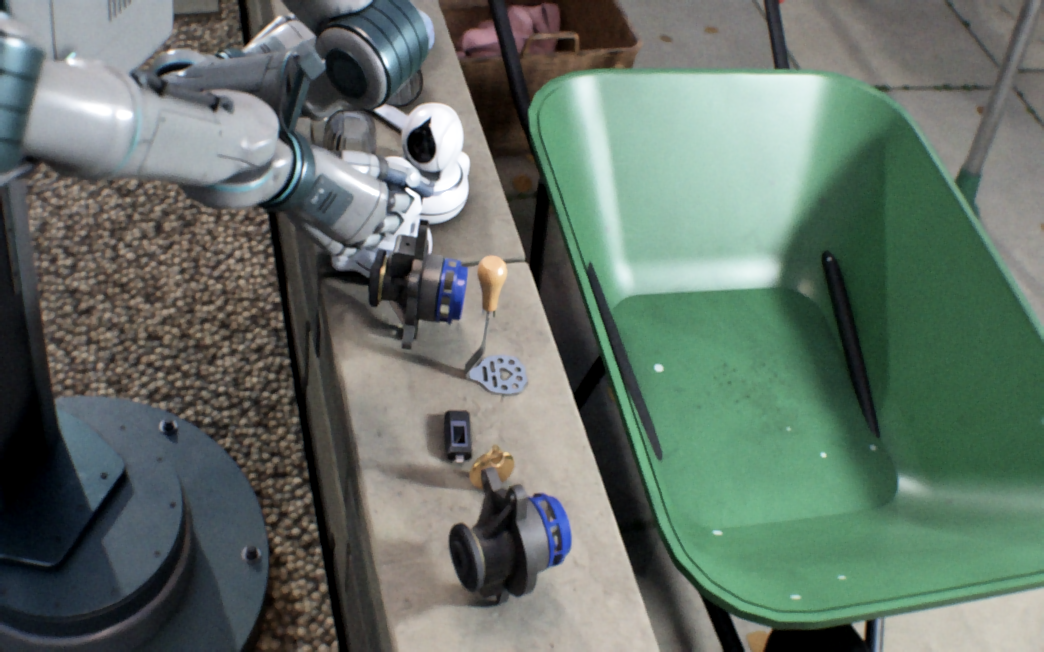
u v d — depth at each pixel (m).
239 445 1.931
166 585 1.628
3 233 1.422
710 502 1.662
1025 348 1.609
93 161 0.797
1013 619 2.006
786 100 1.930
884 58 3.133
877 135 1.921
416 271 1.378
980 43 3.269
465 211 1.633
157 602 1.609
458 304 1.401
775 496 1.682
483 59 2.445
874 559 1.459
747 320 1.906
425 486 1.332
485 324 1.405
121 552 1.603
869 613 1.268
